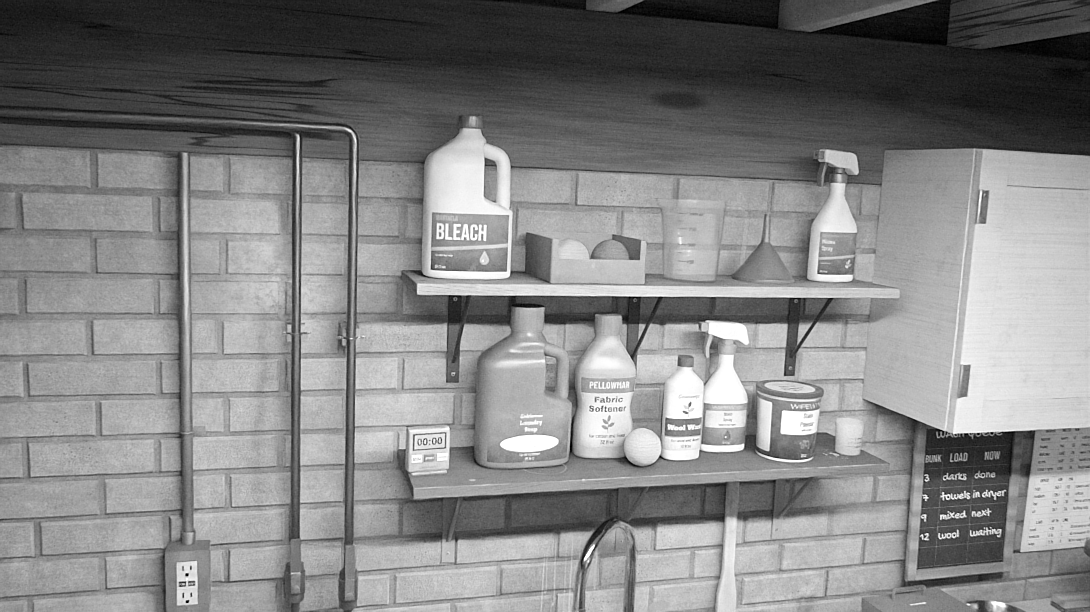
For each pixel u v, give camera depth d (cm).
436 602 177.6
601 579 185.9
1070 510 217.0
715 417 175.0
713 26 175.1
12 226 147.6
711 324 173.6
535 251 163.1
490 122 166.2
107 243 151.8
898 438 200.7
